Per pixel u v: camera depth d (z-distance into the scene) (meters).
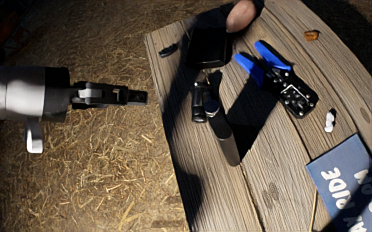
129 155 1.418
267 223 0.350
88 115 1.702
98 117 1.654
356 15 1.369
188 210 0.404
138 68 1.758
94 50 2.113
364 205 0.291
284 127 0.417
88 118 1.687
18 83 0.221
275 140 0.412
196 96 0.467
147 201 1.244
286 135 0.409
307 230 0.320
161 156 1.347
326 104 0.406
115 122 1.577
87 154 1.530
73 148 1.601
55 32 2.789
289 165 0.382
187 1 2.024
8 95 0.213
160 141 1.395
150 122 1.482
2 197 1.663
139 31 2.006
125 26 2.135
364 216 0.282
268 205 0.364
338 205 0.311
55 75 0.257
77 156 1.553
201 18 0.638
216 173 0.420
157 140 1.405
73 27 2.609
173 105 0.520
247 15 0.529
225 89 0.497
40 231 1.361
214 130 0.323
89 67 1.999
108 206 1.300
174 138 0.481
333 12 1.452
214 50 0.526
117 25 2.202
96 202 1.336
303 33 0.504
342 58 0.438
